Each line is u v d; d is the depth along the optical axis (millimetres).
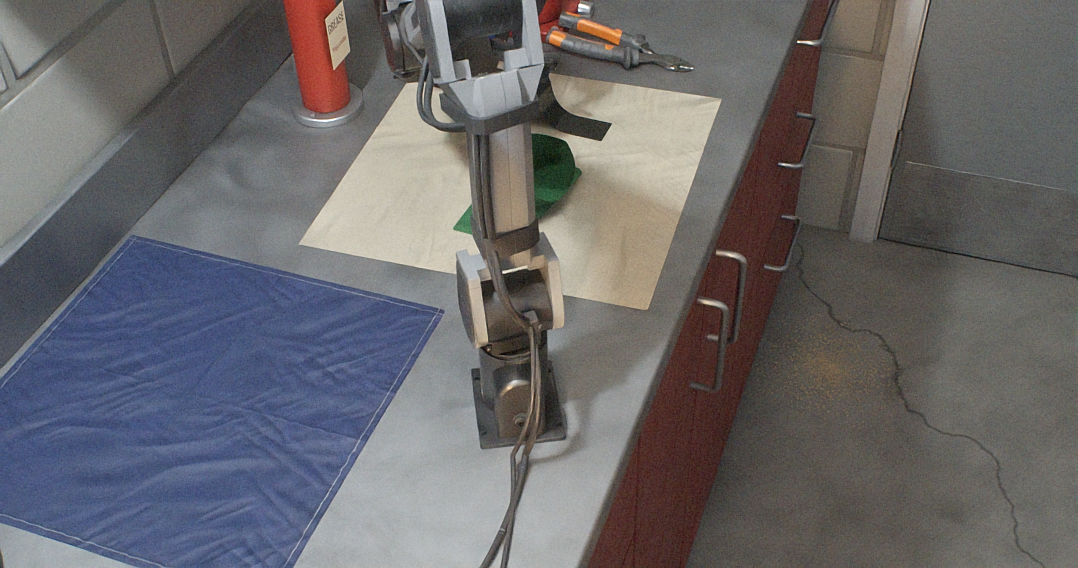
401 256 1355
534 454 1149
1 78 1193
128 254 1373
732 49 1631
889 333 2490
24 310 1265
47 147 1276
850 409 2349
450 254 1355
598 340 1253
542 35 1649
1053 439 2281
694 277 1317
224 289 1326
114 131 1373
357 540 1086
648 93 1564
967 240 2611
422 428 1176
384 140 1511
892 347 2462
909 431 2305
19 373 1247
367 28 1701
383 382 1220
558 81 1591
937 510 2175
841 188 2636
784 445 2291
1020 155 2438
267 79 1618
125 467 1154
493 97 950
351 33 1693
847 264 2642
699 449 1824
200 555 1080
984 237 2592
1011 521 2153
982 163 2479
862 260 2650
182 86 1438
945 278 2600
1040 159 2429
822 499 2200
